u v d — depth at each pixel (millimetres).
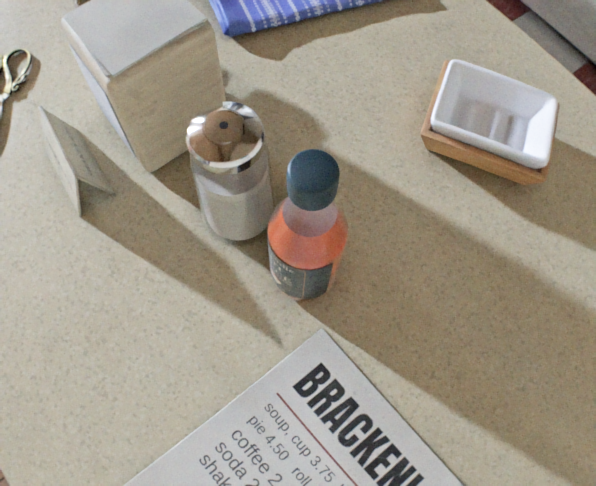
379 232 462
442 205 474
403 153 495
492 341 424
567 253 457
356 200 474
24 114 508
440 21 567
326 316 431
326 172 285
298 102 516
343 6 560
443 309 435
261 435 390
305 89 523
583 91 534
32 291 433
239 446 386
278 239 344
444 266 450
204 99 443
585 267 452
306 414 397
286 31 554
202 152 342
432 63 541
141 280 440
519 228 466
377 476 379
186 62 390
